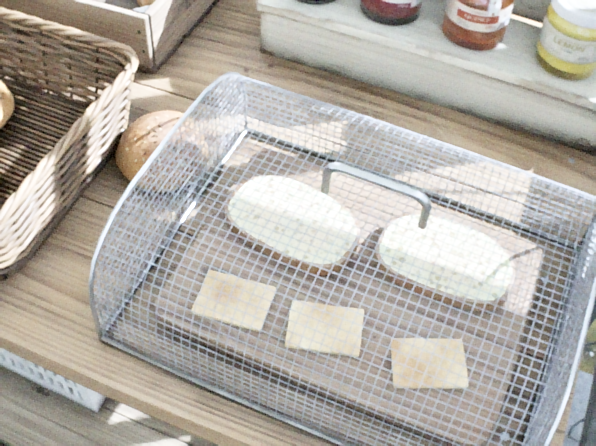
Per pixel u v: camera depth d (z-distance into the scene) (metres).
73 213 0.735
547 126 0.803
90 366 0.632
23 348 0.646
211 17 0.936
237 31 0.918
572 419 1.291
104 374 0.628
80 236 0.718
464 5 0.754
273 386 0.627
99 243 0.583
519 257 0.686
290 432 0.601
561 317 0.665
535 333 0.663
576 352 0.516
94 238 0.717
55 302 0.671
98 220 0.730
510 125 0.824
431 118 0.832
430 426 0.581
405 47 0.799
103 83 0.854
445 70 0.805
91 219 0.731
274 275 0.667
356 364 0.615
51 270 0.692
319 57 0.863
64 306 0.668
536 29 0.822
